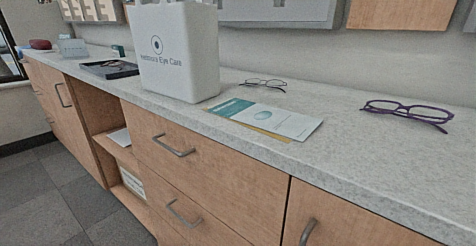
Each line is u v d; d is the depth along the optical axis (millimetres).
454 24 434
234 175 396
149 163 651
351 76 588
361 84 579
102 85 667
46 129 1887
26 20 1605
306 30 621
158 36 461
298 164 291
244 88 592
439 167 274
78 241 1066
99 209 1246
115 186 1264
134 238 1080
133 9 481
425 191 236
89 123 1068
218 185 444
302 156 297
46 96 1422
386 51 520
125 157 923
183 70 455
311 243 329
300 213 322
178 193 590
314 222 302
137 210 1104
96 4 1168
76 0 1386
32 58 1265
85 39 1733
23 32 1611
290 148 315
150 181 702
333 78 620
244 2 647
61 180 1472
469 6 402
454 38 441
